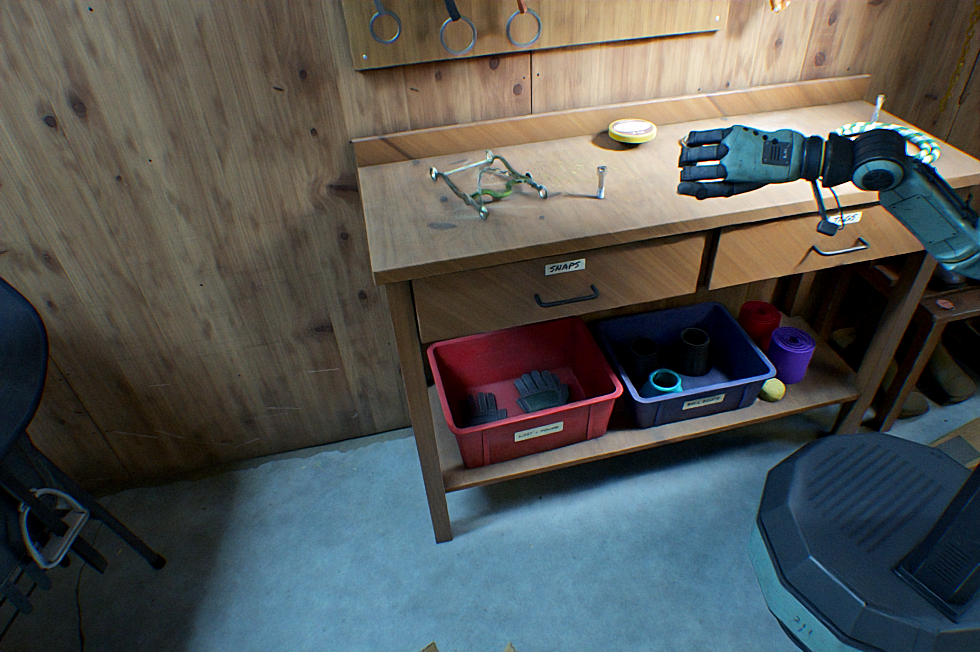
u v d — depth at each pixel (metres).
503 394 1.714
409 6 1.179
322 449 1.878
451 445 1.589
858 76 1.492
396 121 1.330
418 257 1.061
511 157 1.349
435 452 1.389
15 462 1.108
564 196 1.203
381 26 1.189
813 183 0.900
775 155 0.878
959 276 1.572
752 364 1.634
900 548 1.263
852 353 2.007
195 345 1.561
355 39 1.193
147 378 1.588
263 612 1.491
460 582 1.532
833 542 1.283
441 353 1.644
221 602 1.514
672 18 1.308
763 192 1.182
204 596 1.528
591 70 1.359
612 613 1.454
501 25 1.239
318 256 1.488
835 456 1.451
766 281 1.890
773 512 1.388
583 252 1.119
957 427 1.822
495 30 1.243
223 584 1.551
